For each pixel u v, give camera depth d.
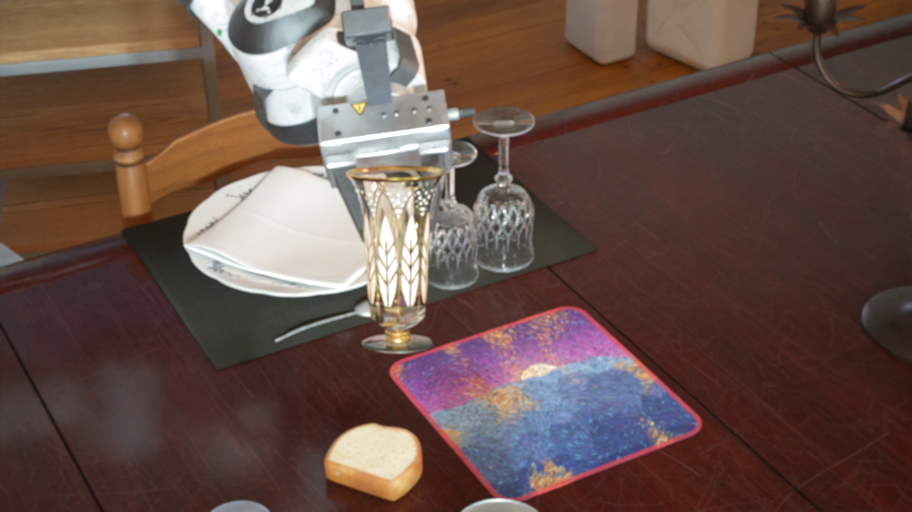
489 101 3.694
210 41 2.903
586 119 1.999
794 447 1.452
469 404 1.509
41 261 1.733
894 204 1.815
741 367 1.556
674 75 3.798
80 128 3.063
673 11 3.775
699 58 3.765
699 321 1.623
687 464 1.433
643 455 1.445
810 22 1.510
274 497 1.402
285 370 1.560
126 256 1.739
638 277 1.693
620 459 1.439
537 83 3.770
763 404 1.506
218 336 1.606
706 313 1.635
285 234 1.740
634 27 3.820
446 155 1.399
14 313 1.649
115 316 1.642
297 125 1.550
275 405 1.513
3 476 1.430
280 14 1.463
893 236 1.756
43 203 3.197
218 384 1.542
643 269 1.706
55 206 3.186
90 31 2.918
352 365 1.566
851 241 1.749
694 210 1.808
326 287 1.639
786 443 1.457
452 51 3.925
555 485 1.410
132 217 1.836
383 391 1.530
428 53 3.917
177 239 1.763
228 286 1.683
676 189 1.849
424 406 1.507
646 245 1.746
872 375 1.542
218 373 1.557
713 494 1.399
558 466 1.431
